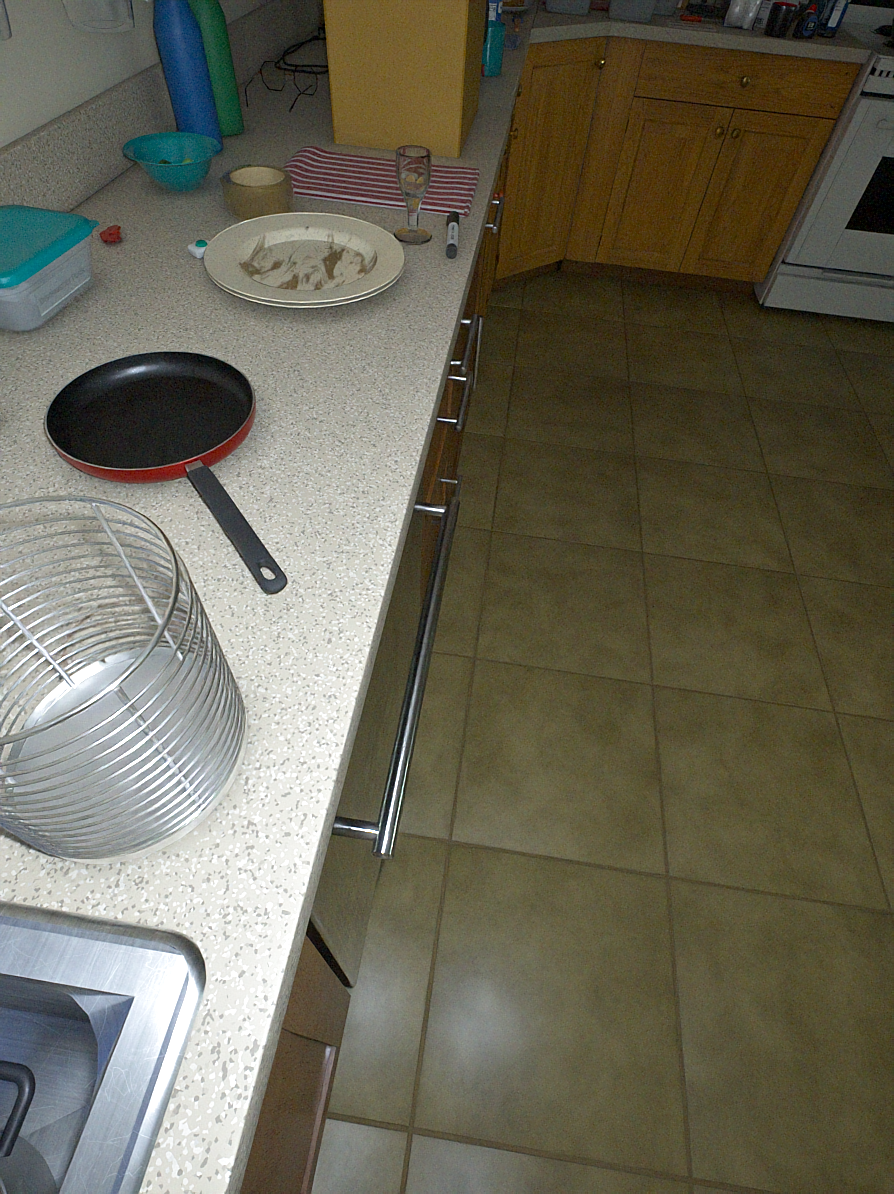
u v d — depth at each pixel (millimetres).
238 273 799
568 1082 1042
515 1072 1046
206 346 732
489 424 2160
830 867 1289
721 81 2244
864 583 1800
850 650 1643
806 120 2297
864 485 2078
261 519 563
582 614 1663
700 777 1395
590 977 1139
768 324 2736
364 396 690
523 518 1878
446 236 965
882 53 2082
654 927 1198
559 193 2522
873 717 1522
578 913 1205
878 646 1657
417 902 1199
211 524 555
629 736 1447
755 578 1784
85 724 429
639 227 2653
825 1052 1090
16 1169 393
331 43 1081
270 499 580
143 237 899
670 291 2876
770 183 2466
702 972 1155
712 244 2666
